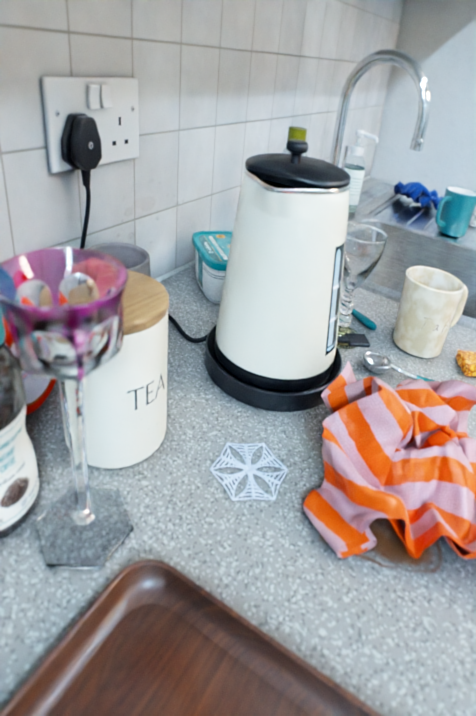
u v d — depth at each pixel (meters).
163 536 0.389
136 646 0.312
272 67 0.880
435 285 0.692
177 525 0.399
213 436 0.493
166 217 0.745
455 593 0.377
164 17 0.616
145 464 0.450
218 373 0.552
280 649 0.305
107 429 0.417
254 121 0.883
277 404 0.530
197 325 0.674
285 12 0.862
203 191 0.810
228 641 0.320
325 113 1.152
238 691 0.298
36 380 0.508
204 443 0.483
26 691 0.271
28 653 0.306
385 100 1.544
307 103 1.051
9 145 0.487
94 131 0.535
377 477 0.434
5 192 0.499
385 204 1.372
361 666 0.324
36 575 0.349
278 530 0.407
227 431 0.501
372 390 0.449
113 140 0.594
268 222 0.469
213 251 0.733
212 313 0.707
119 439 0.425
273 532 0.405
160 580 0.344
